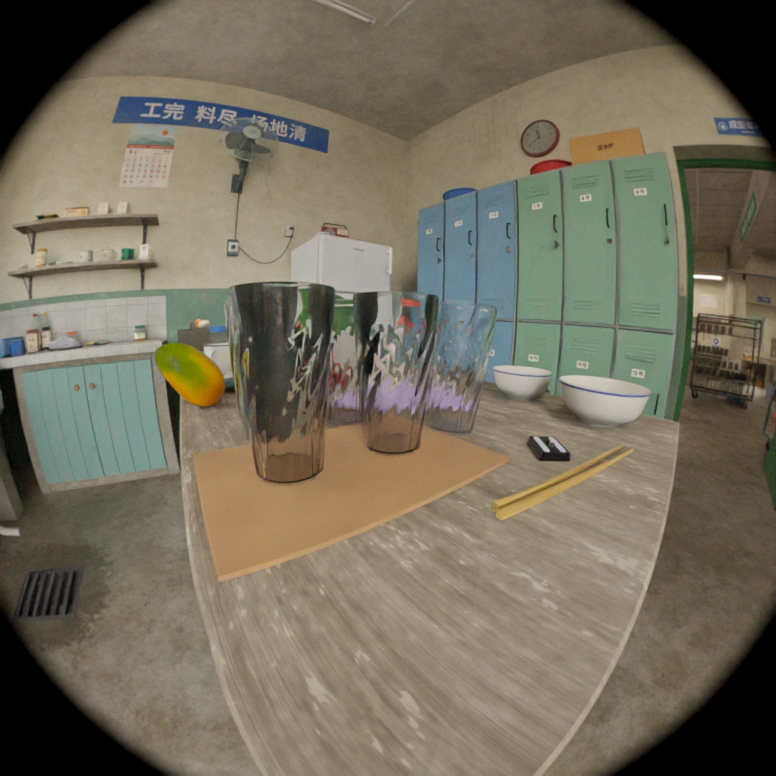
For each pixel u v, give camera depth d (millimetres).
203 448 294
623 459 277
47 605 463
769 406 1551
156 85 1204
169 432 1503
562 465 275
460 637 106
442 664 93
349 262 1876
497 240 1615
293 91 1770
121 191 1347
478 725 65
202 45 1041
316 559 156
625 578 123
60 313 1263
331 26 1119
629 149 962
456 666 92
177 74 1238
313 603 125
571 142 1175
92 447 1203
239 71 1412
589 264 1221
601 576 130
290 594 129
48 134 815
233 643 94
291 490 223
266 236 2073
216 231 1839
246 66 1376
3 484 696
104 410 1236
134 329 1618
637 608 102
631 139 935
